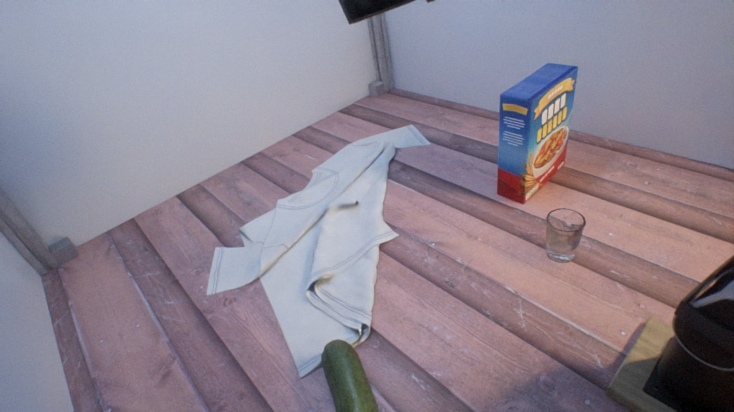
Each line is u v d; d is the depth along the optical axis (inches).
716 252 23.39
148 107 35.13
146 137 35.87
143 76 34.01
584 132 36.26
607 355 19.64
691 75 28.07
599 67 32.51
